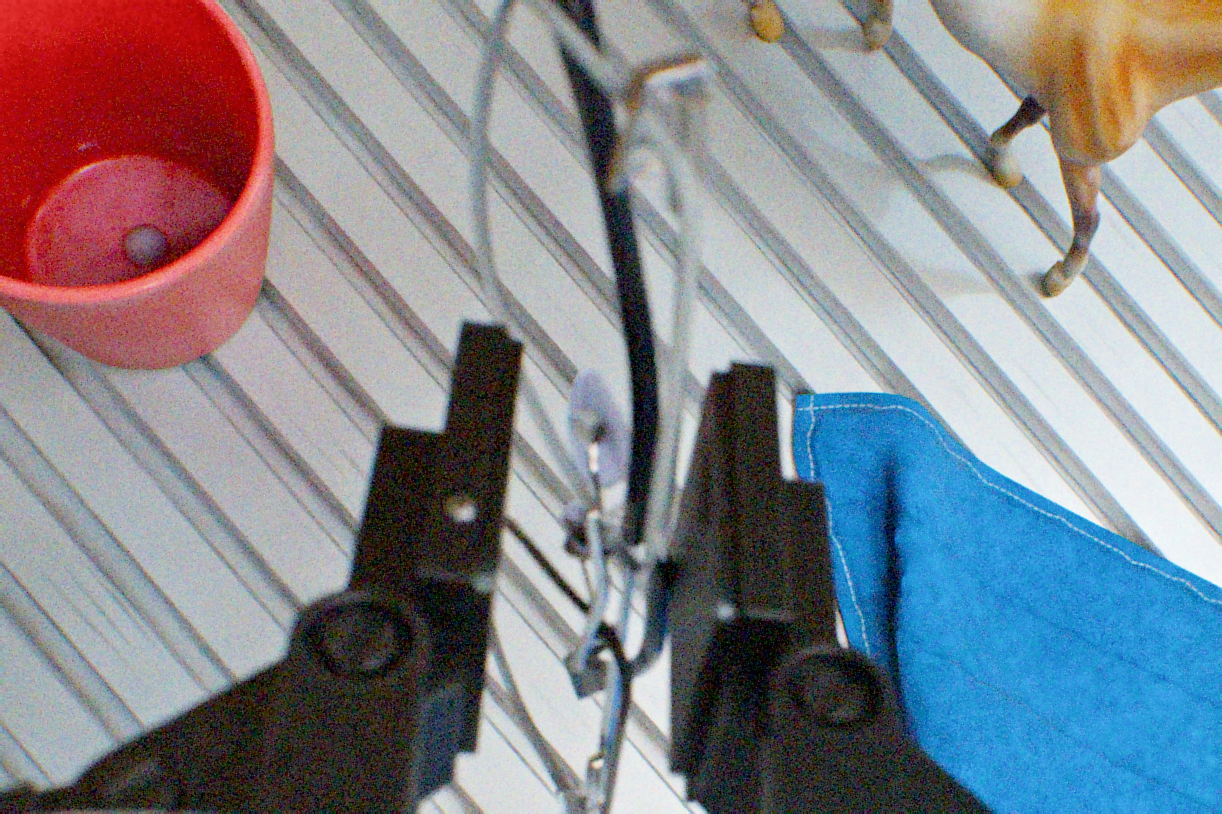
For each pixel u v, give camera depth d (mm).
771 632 131
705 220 510
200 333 434
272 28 496
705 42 526
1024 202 546
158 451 472
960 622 488
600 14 517
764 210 515
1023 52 433
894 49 545
